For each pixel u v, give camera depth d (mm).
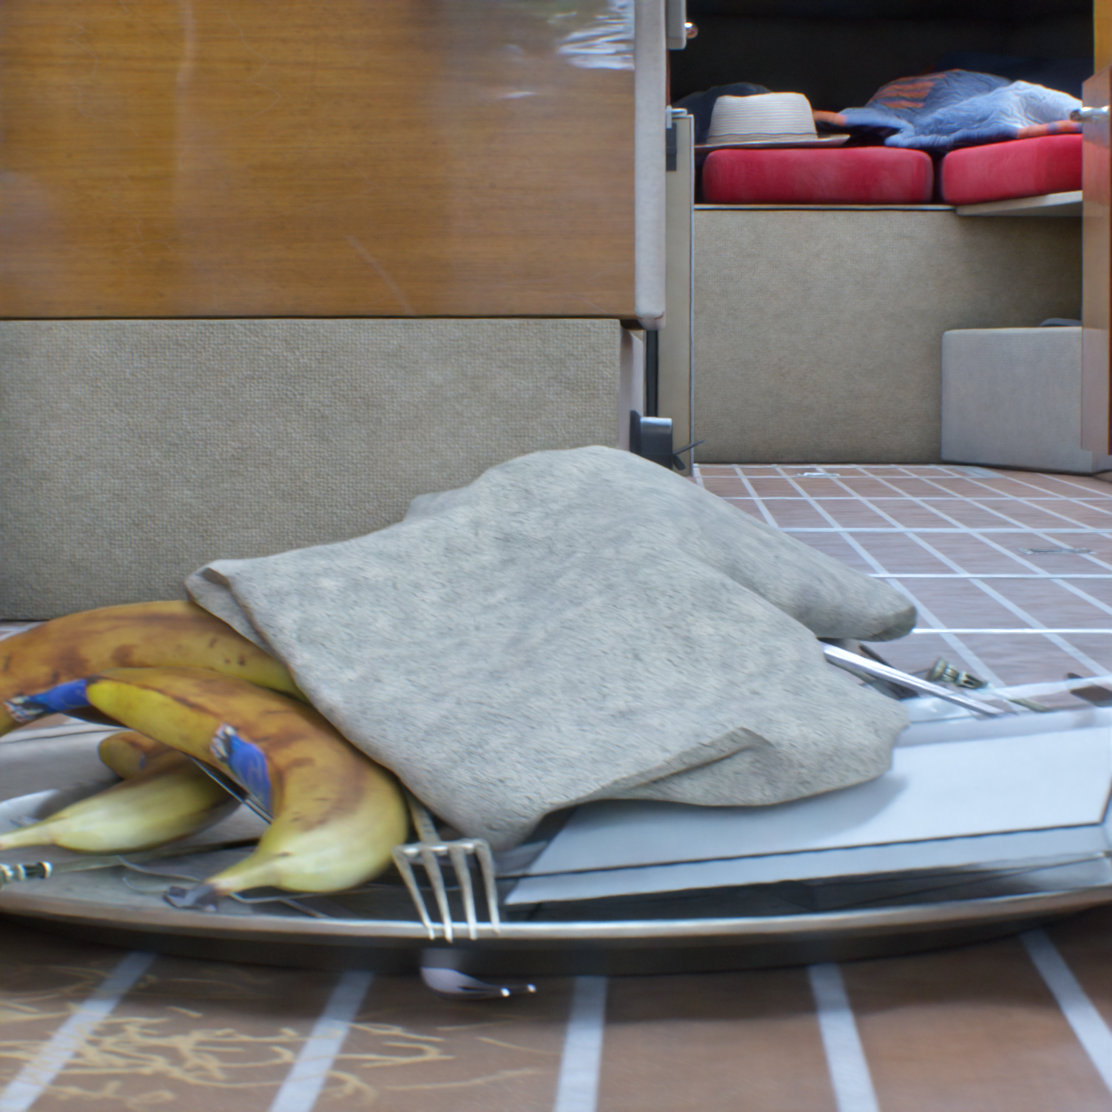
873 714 751
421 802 787
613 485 869
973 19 6072
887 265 4458
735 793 749
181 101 1748
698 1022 695
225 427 1756
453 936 686
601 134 1742
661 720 756
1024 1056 658
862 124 4640
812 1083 634
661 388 3379
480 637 828
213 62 1745
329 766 797
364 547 869
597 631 789
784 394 4482
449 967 743
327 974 750
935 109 4649
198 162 1751
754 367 4479
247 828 976
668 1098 622
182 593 1766
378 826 767
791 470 4240
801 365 4477
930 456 4484
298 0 1740
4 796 978
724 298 4471
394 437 1753
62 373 1756
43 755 1039
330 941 704
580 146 1743
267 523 1761
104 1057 655
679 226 3360
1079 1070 644
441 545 869
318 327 1748
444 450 1753
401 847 724
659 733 749
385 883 810
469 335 1746
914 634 1690
